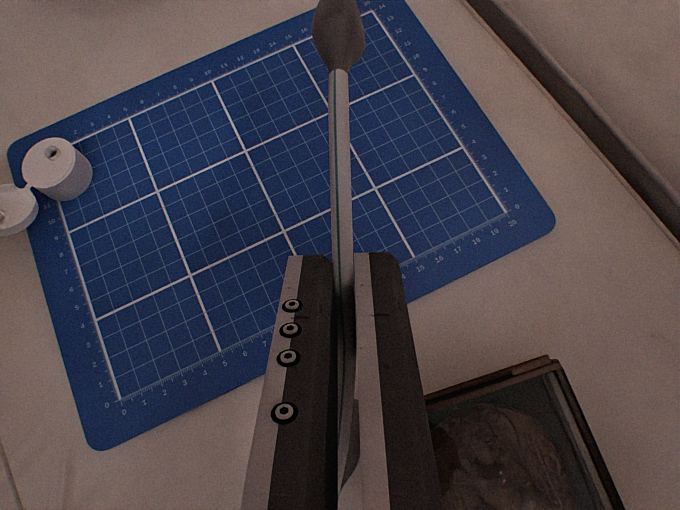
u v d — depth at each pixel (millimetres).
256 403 213
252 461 57
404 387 65
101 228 242
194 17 284
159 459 209
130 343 223
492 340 214
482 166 238
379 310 80
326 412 65
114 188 249
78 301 231
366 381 66
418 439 58
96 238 241
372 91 256
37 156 237
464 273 222
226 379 215
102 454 211
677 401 201
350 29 102
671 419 199
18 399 221
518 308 218
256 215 238
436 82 255
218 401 215
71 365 222
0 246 247
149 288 231
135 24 286
